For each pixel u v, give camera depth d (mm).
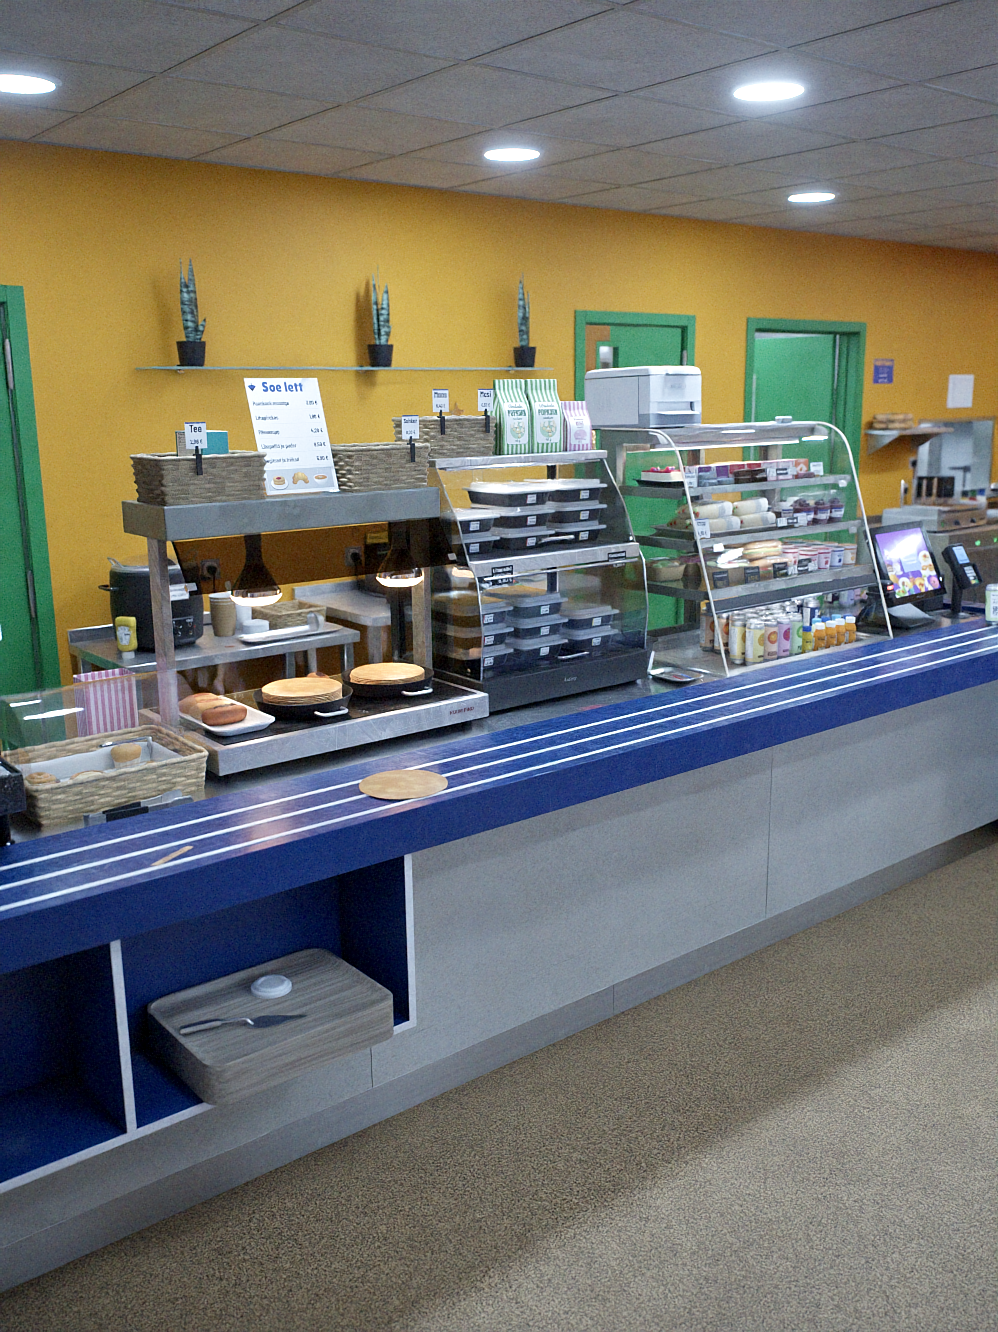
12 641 4457
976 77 3478
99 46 3068
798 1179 2753
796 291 6883
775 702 3302
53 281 4324
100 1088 2324
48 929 2044
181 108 3745
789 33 3024
